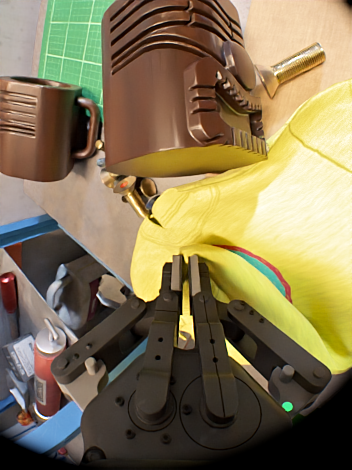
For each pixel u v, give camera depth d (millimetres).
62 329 416
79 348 113
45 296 780
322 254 158
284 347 101
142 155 135
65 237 730
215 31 136
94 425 81
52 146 292
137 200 283
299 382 89
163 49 129
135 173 196
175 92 125
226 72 126
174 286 147
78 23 320
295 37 173
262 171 204
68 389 101
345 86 153
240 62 136
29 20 396
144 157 139
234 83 129
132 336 138
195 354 106
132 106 141
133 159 143
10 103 266
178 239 239
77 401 95
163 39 132
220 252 179
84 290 640
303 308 184
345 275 150
